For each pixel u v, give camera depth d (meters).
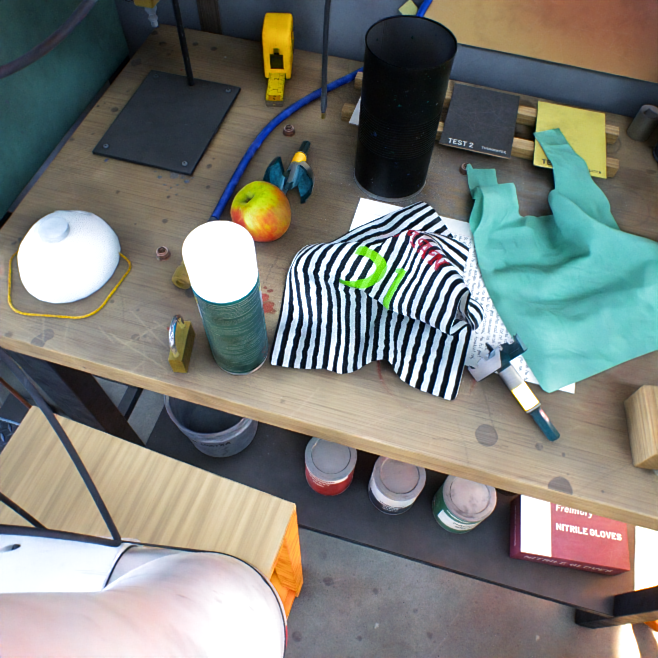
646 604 1.033
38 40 0.763
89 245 0.658
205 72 0.895
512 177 0.793
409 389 0.622
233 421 1.331
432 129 0.679
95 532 0.655
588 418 0.609
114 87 0.871
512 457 0.585
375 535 1.212
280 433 1.324
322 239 0.726
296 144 0.815
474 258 0.715
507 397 0.620
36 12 0.746
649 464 0.570
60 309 0.662
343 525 1.221
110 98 0.857
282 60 0.854
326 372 0.630
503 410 0.612
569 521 1.163
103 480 0.686
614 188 0.788
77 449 0.705
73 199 0.751
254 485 1.260
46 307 0.663
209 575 0.325
